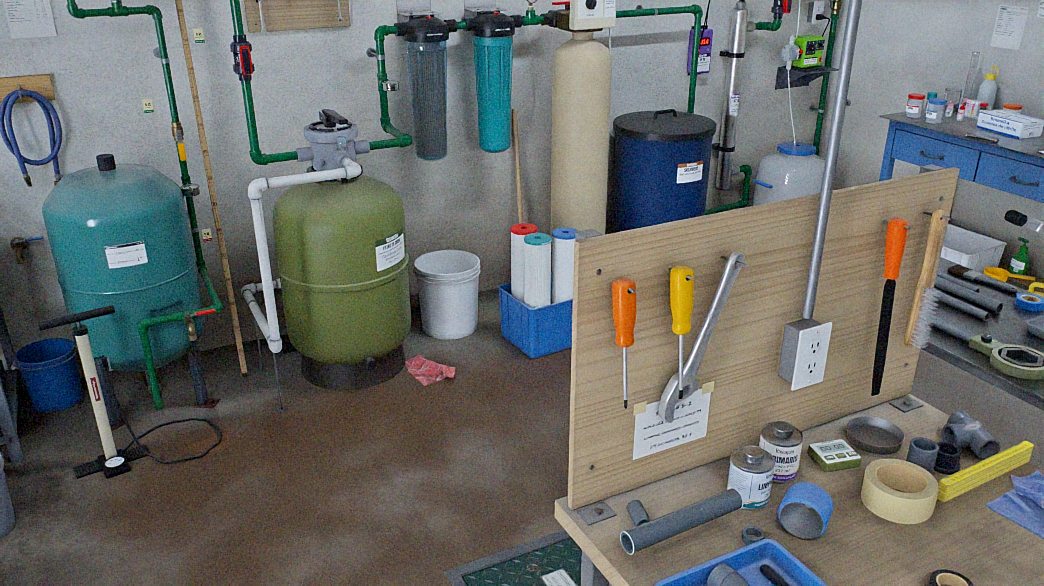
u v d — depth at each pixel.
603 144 3.753
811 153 4.421
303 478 2.856
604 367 1.296
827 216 1.354
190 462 2.940
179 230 2.958
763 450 1.382
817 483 1.453
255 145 3.030
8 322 3.262
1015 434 3.077
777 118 4.671
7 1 2.880
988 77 3.804
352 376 3.357
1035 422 3.147
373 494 2.778
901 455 1.525
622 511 1.388
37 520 2.666
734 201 4.755
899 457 1.520
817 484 1.450
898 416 1.641
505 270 4.223
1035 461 2.929
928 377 3.447
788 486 1.446
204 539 2.584
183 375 3.481
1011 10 3.749
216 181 3.421
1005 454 1.470
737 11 4.171
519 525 2.637
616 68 4.081
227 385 3.408
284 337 3.782
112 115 3.160
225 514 2.689
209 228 3.477
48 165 3.124
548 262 3.477
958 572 1.260
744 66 4.432
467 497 2.762
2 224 3.128
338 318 3.198
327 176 2.882
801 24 4.501
